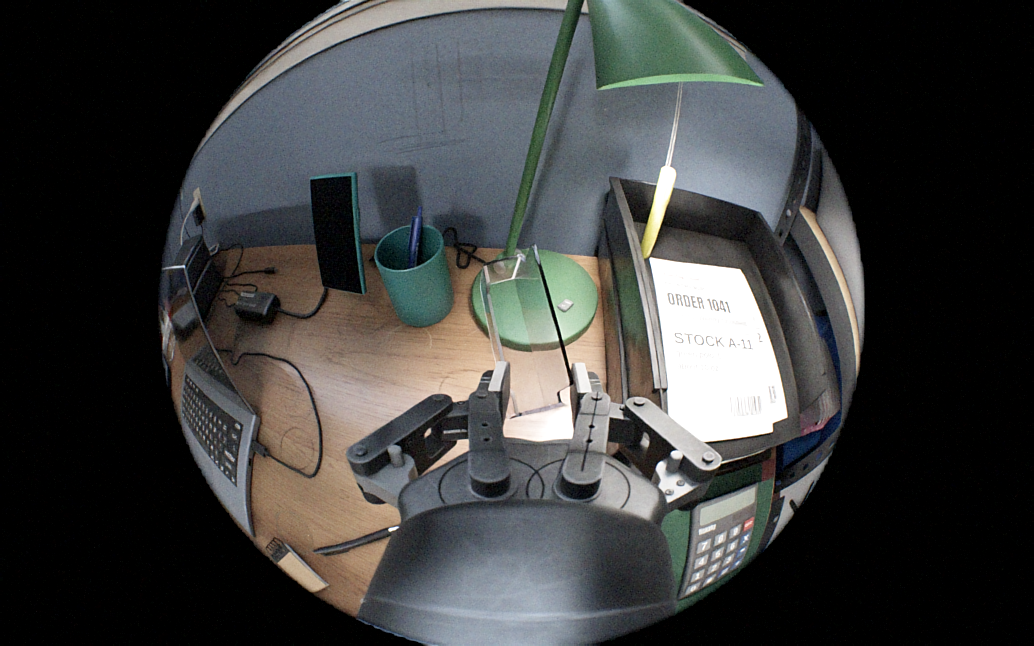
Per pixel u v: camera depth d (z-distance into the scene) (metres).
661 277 0.356
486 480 0.082
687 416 0.252
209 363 0.246
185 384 0.284
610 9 0.100
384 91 0.329
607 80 0.139
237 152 0.363
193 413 0.255
